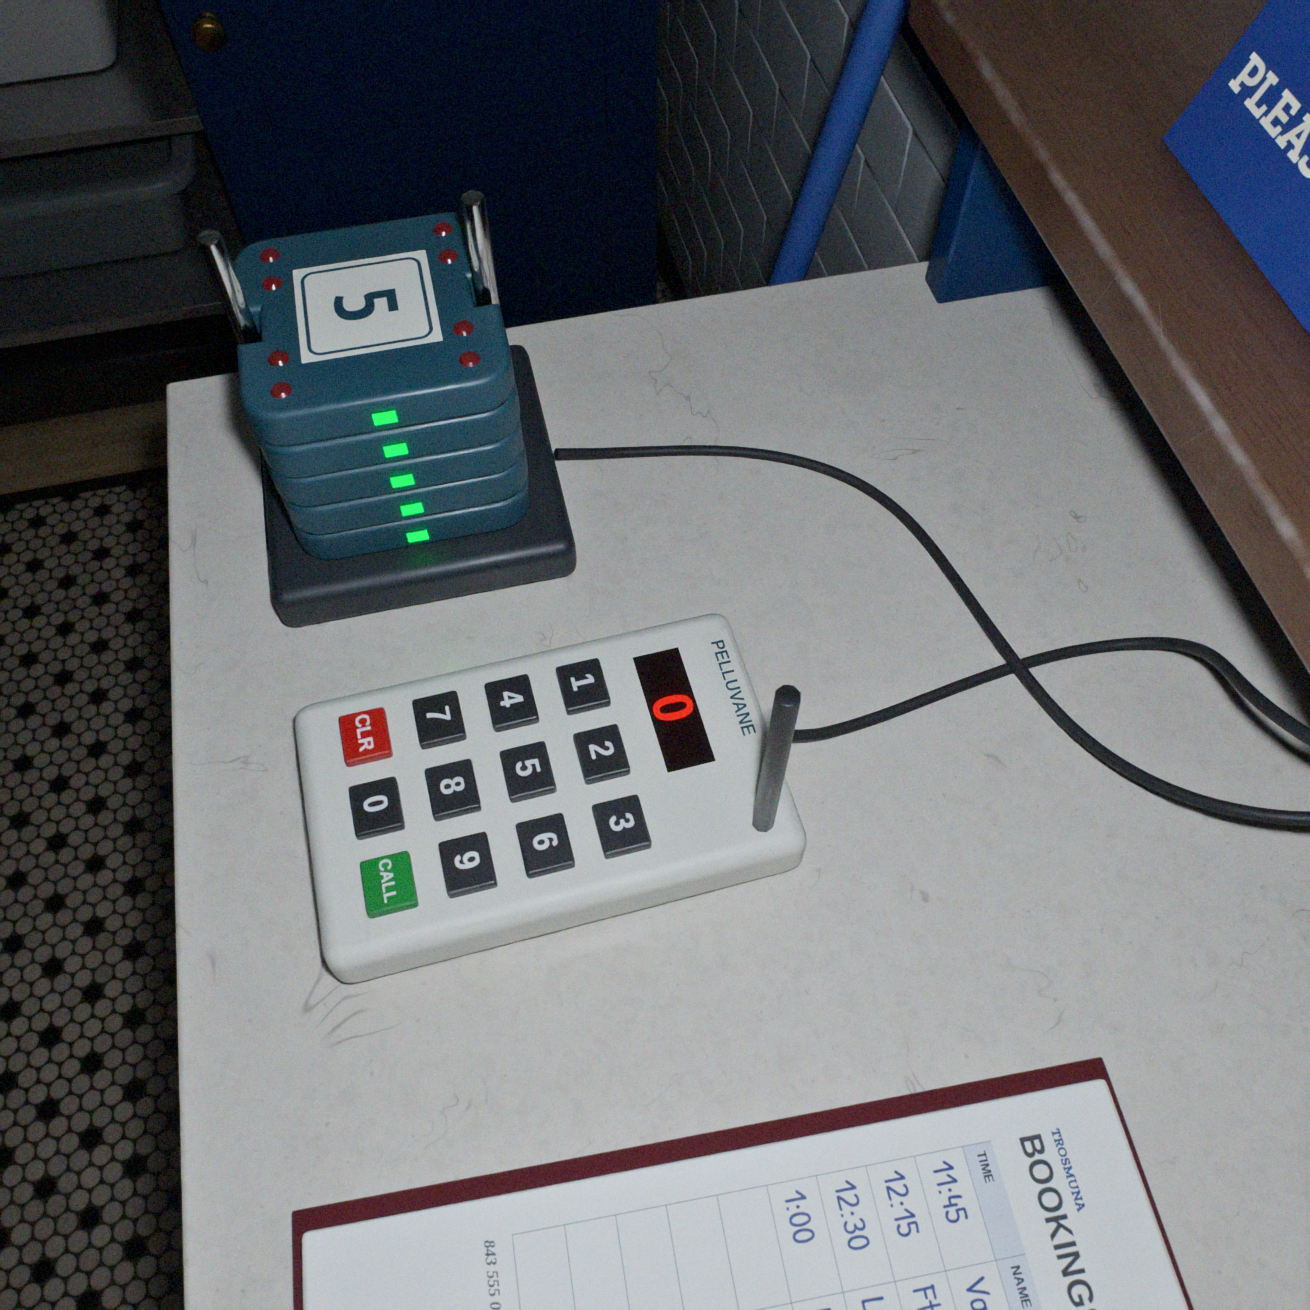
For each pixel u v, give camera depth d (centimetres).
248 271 43.8
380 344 41.7
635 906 40.9
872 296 59.2
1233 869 43.0
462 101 130.9
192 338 160.6
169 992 137.2
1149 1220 35.7
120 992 137.2
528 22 125.1
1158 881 42.8
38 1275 121.5
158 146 163.2
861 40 66.0
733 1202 36.0
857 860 43.2
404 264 43.9
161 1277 121.5
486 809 41.0
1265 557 32.9
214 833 43.8
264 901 42.4
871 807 44.4
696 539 51.0
